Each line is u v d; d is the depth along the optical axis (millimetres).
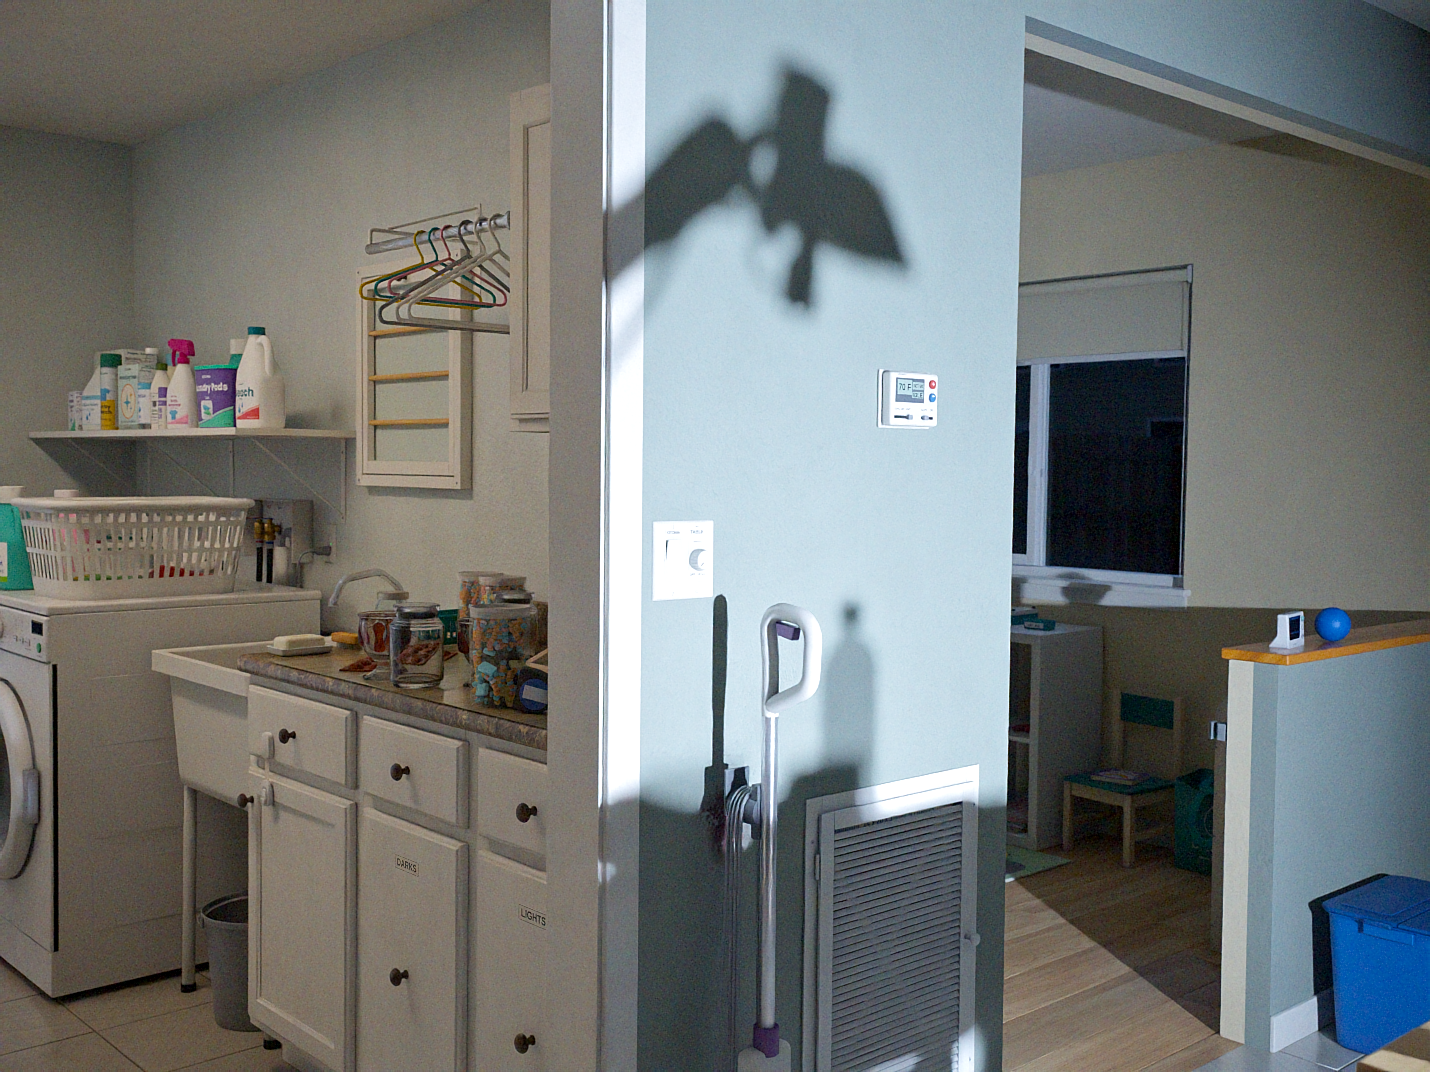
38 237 4994
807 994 2323
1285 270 4803
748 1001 2242
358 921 2841
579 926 2068
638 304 2016
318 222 4177
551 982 2122
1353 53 3430
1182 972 3897
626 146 1990
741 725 2205
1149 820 5220
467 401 3599
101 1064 3241
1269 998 3374
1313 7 3290
